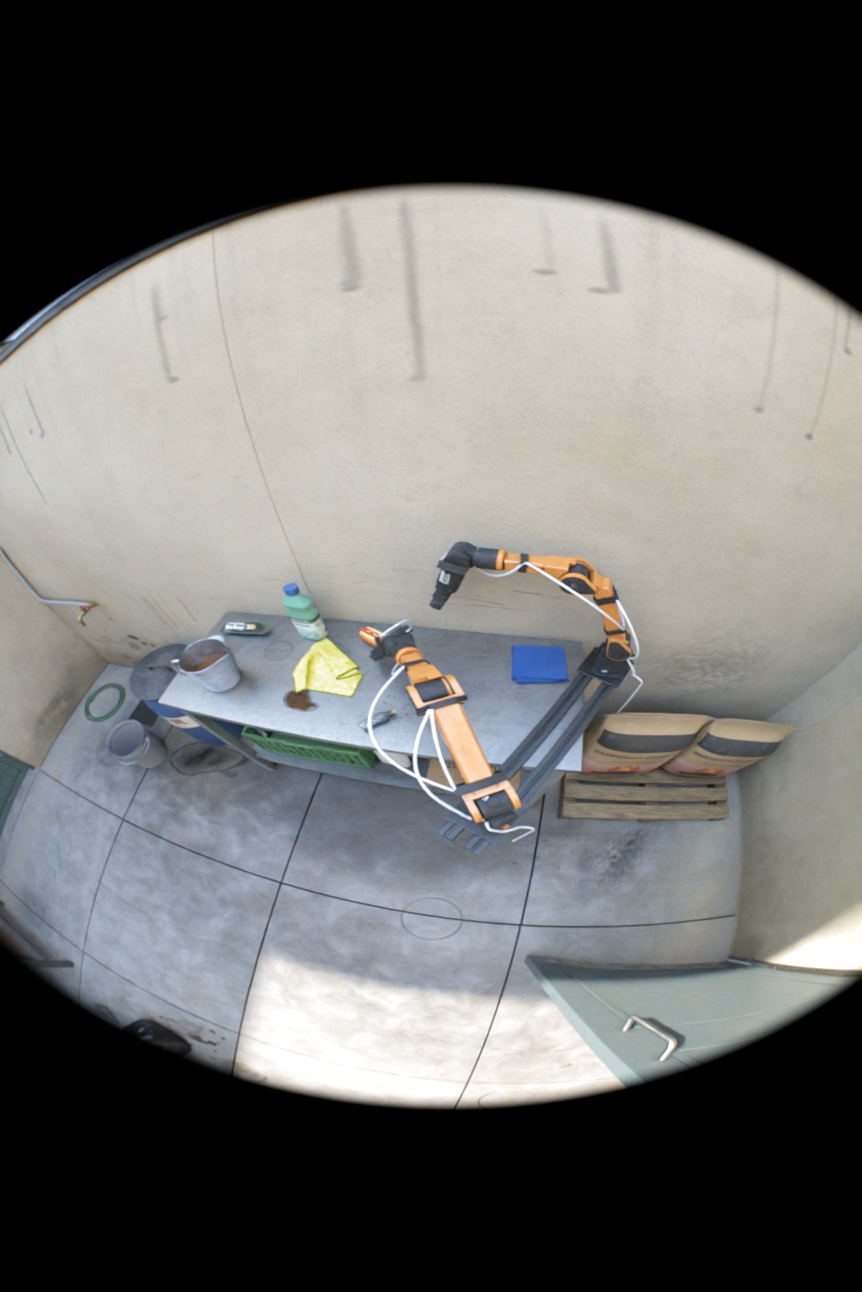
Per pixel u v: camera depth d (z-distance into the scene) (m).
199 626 1.528
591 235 0.217
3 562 1.255
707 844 1.331
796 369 0.349
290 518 0.947
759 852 1.138
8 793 1.297
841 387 0.329
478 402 0.613
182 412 0.649
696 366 0.435
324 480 0.829
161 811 1.494
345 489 0.847
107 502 0.925
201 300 0.363
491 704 1.037
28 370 0.382
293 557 1.080
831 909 0.561
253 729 1.481
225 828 1.468
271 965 0.962
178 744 1.799
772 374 0.385
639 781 1.535
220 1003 0.731
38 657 1.628
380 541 0.983
